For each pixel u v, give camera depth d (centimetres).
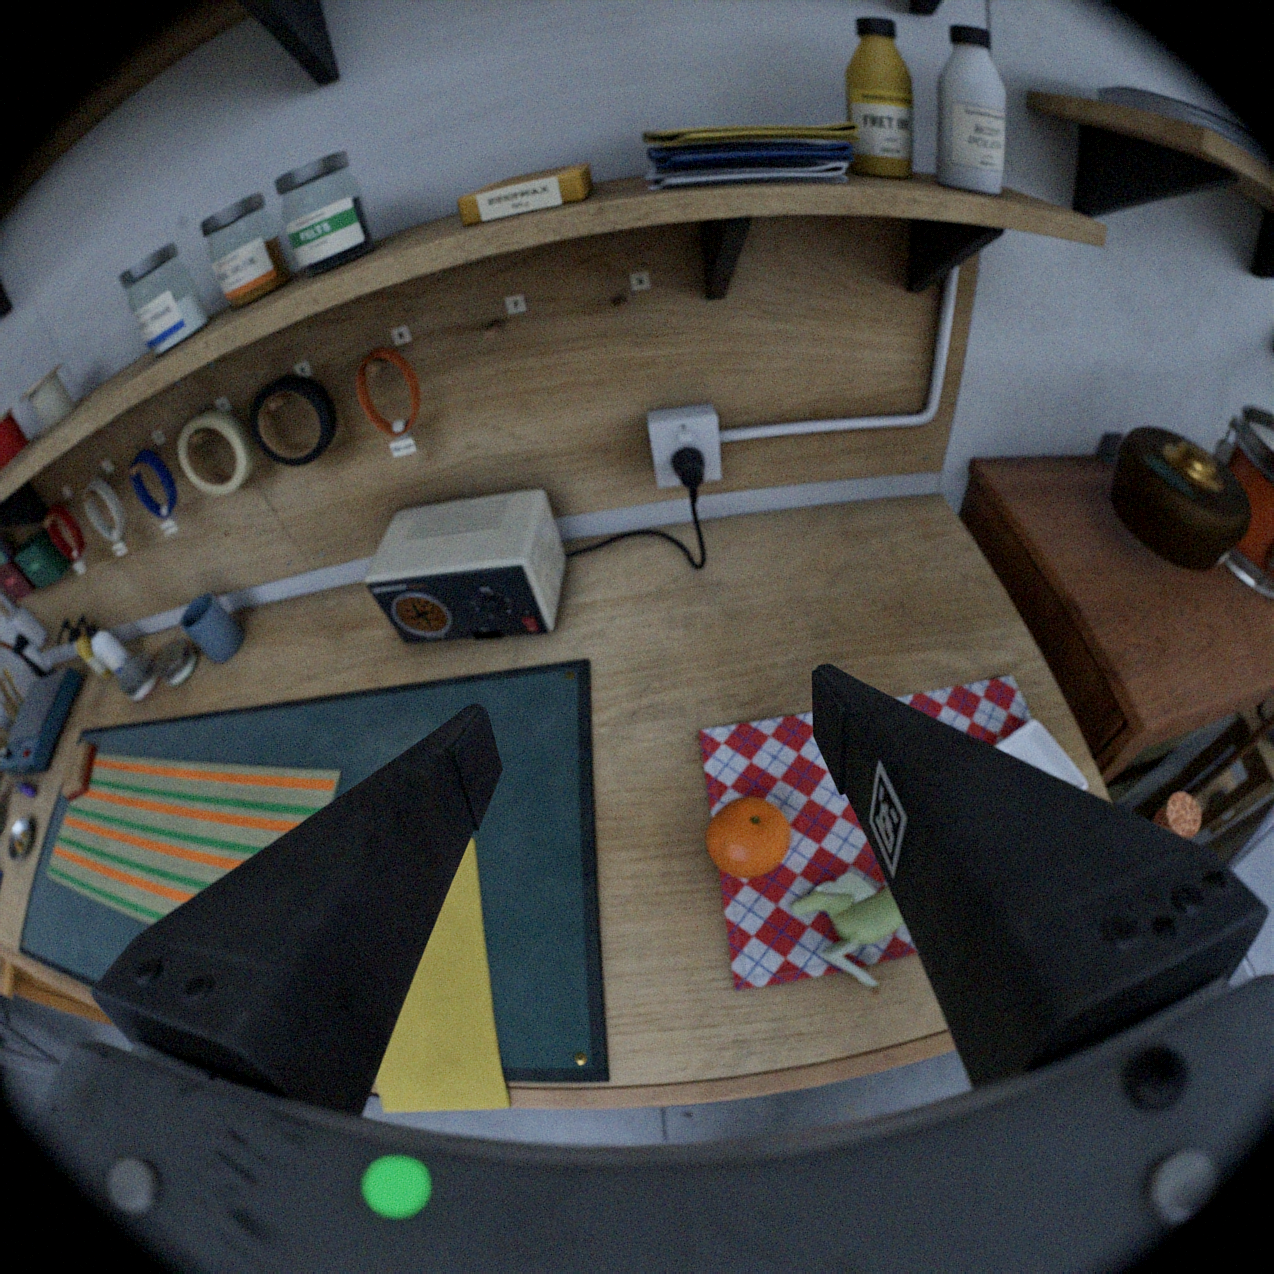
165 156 28.1
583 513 71.0
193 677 70.9
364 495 64.8
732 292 50.0
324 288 31.2
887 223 43.6
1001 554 66.7
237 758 59.6
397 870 7.8
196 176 31.4
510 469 64.8
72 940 43.2
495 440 61.5
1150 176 26.7
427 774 9.6
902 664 57.0
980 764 7.2
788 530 71.9
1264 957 38.5
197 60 21.3
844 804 48.2
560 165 40.1
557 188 30.5
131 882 48.7
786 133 27.4
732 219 33.3
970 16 24.8
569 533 75.8
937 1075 89.4
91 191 26.8
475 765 11.5
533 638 65.9
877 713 9.4
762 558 69.3
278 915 5.7
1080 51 24.0
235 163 32.0
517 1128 93.8
